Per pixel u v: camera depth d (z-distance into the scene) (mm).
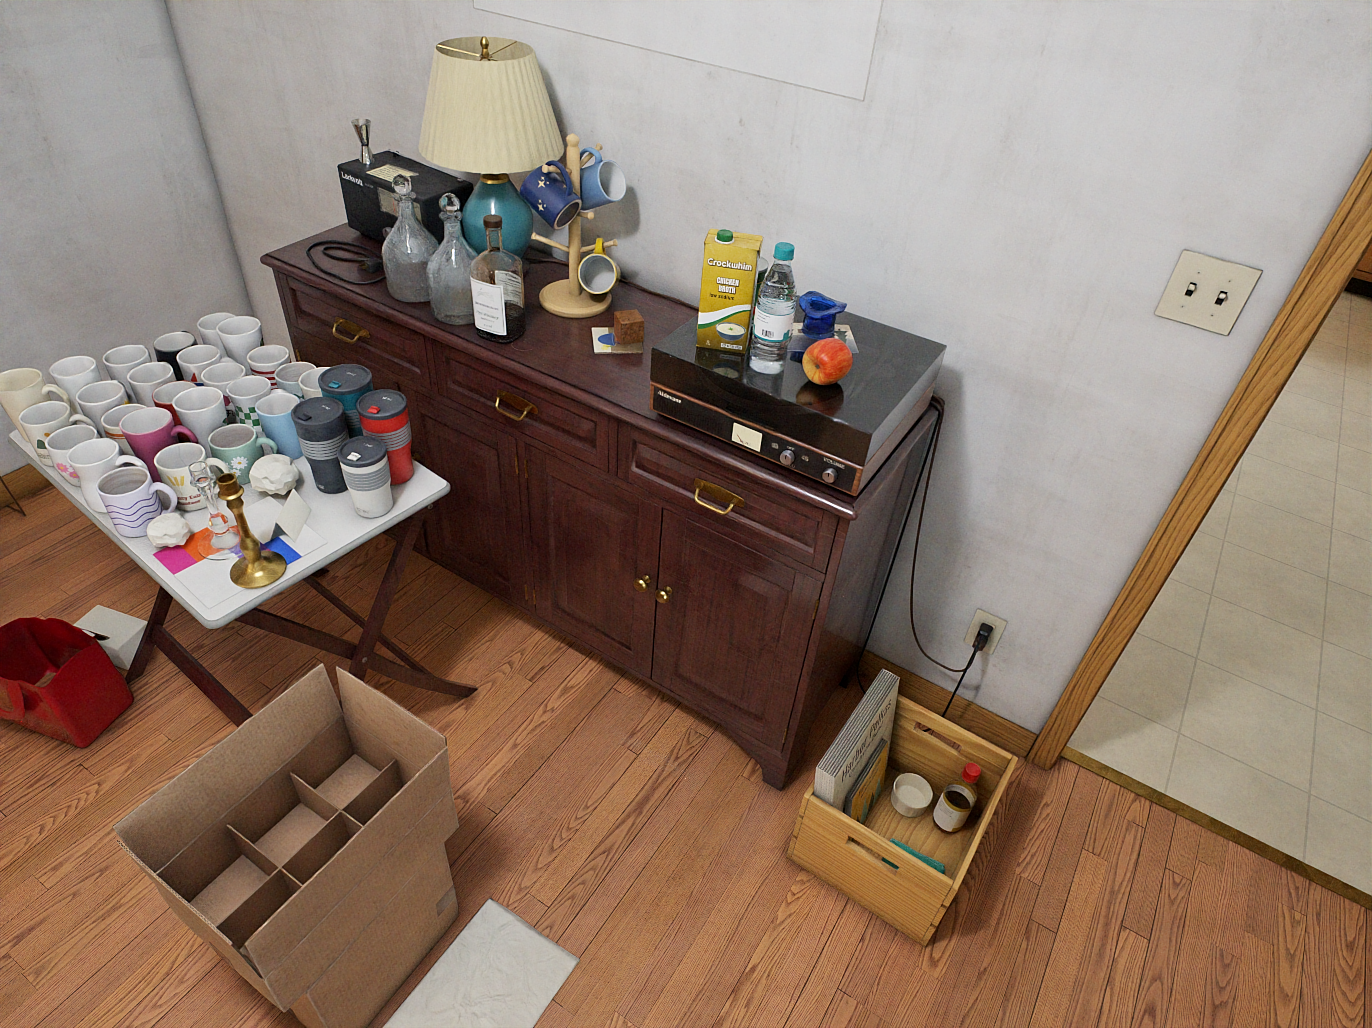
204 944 1705
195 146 2656
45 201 2374
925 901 1707
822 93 1573
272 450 1706
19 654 2076
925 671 2200
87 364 1753
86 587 2377
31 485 2633
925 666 2191
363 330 1968
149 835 1341
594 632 2118
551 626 2212
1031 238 1510
